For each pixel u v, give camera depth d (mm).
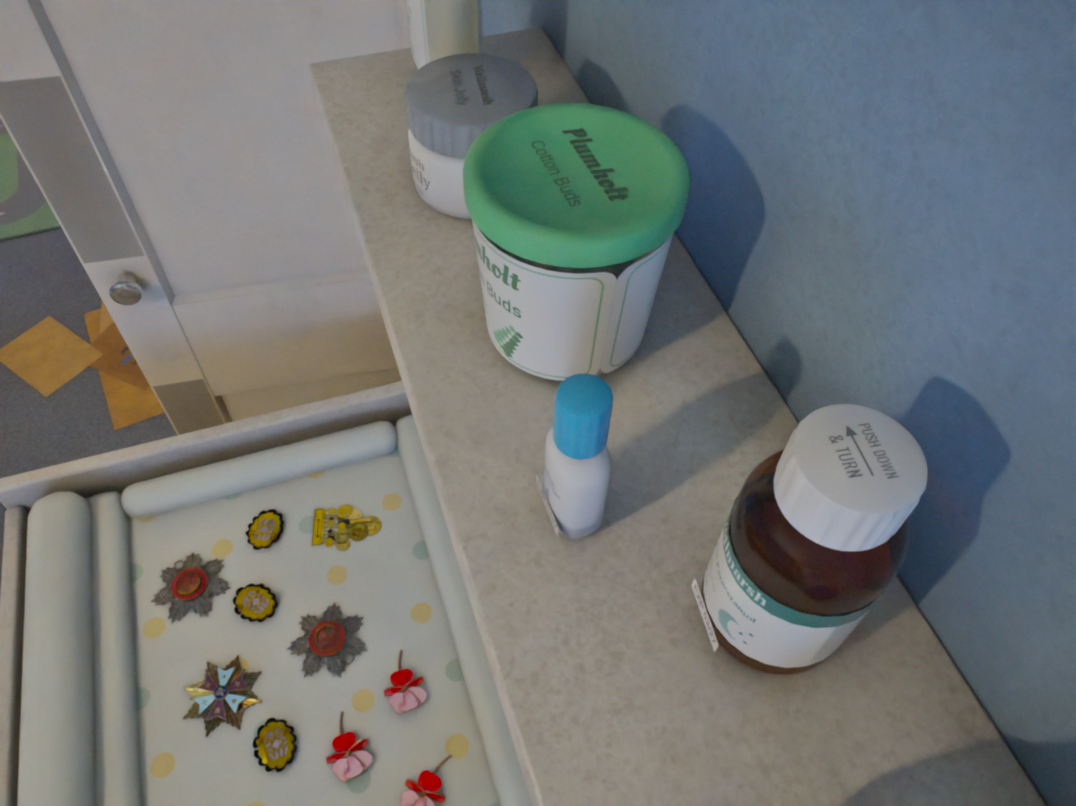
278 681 779
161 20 746
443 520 866
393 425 987
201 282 988
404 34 799
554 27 513
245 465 897
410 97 386
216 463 900
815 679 279
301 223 953
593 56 464
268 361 1103
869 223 272
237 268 983
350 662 788
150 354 1046
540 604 294
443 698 772
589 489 278
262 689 774
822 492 205
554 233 283
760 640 255
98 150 819
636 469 329
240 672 780
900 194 254
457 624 800
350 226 972
